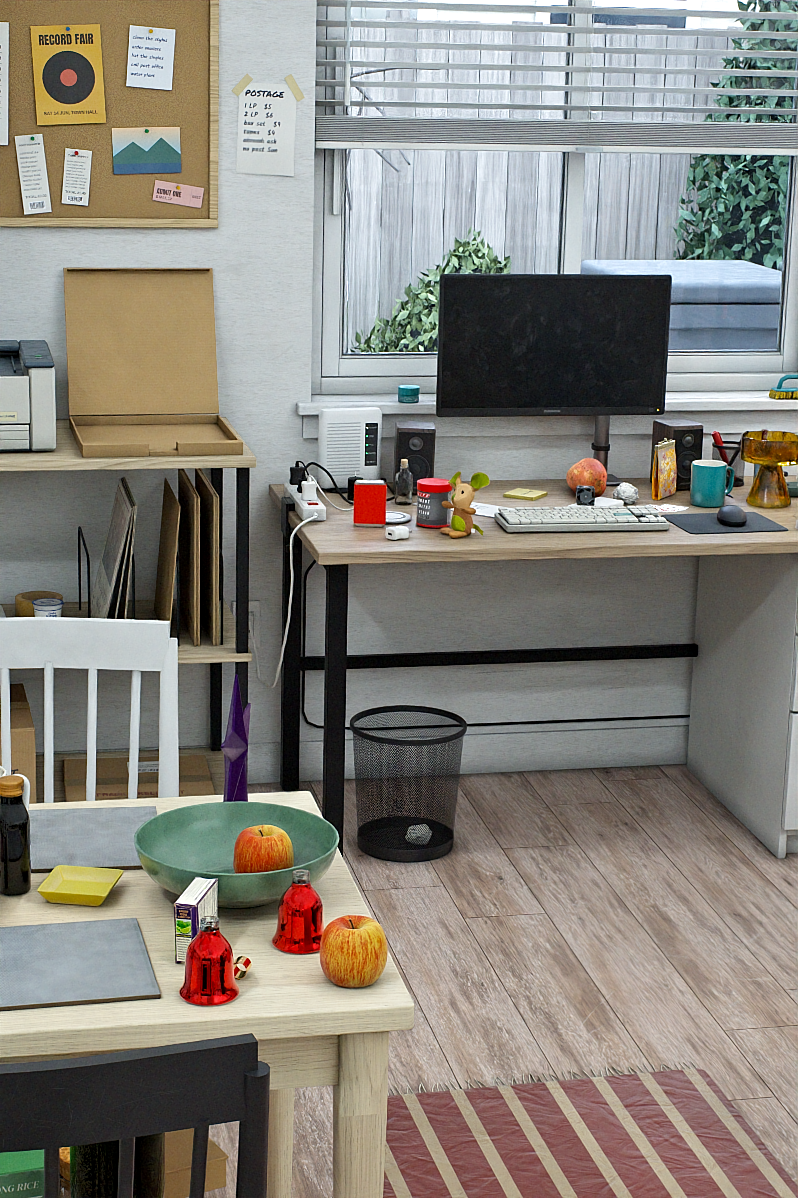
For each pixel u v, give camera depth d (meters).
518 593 5.280
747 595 4.990
